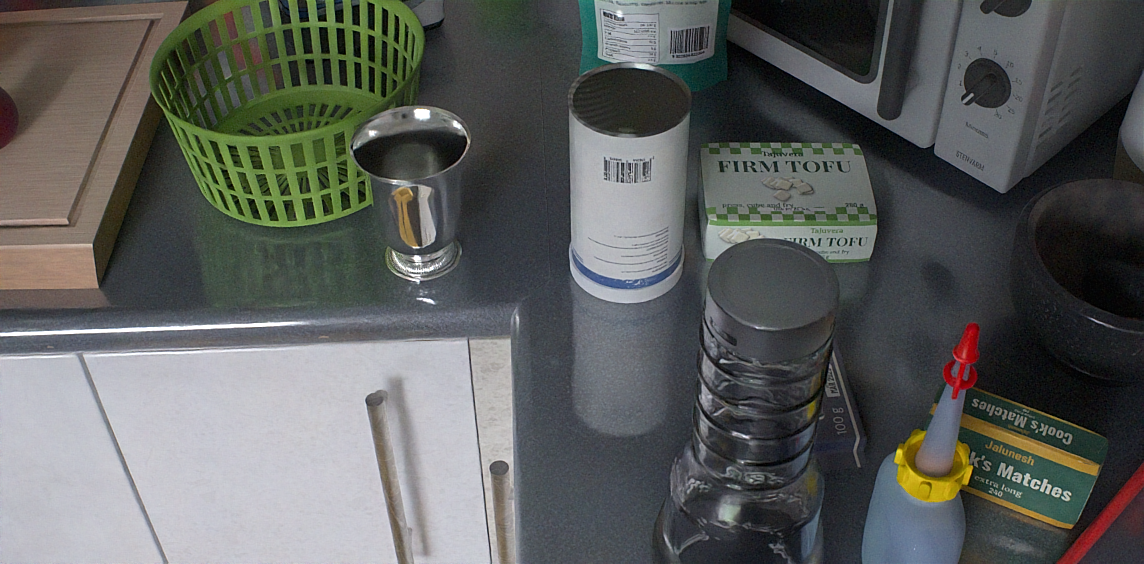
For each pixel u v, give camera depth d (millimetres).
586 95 859
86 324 920
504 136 1068
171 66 999
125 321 922
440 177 877
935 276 947
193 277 951
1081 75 979
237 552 1149
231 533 1129
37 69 1095
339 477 1080
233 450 1049
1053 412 852
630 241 888
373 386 1004
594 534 788
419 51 983
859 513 796
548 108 1095
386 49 1161
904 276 947
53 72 1090
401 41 1037
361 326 930
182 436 1034
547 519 796
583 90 863
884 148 1055
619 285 917
